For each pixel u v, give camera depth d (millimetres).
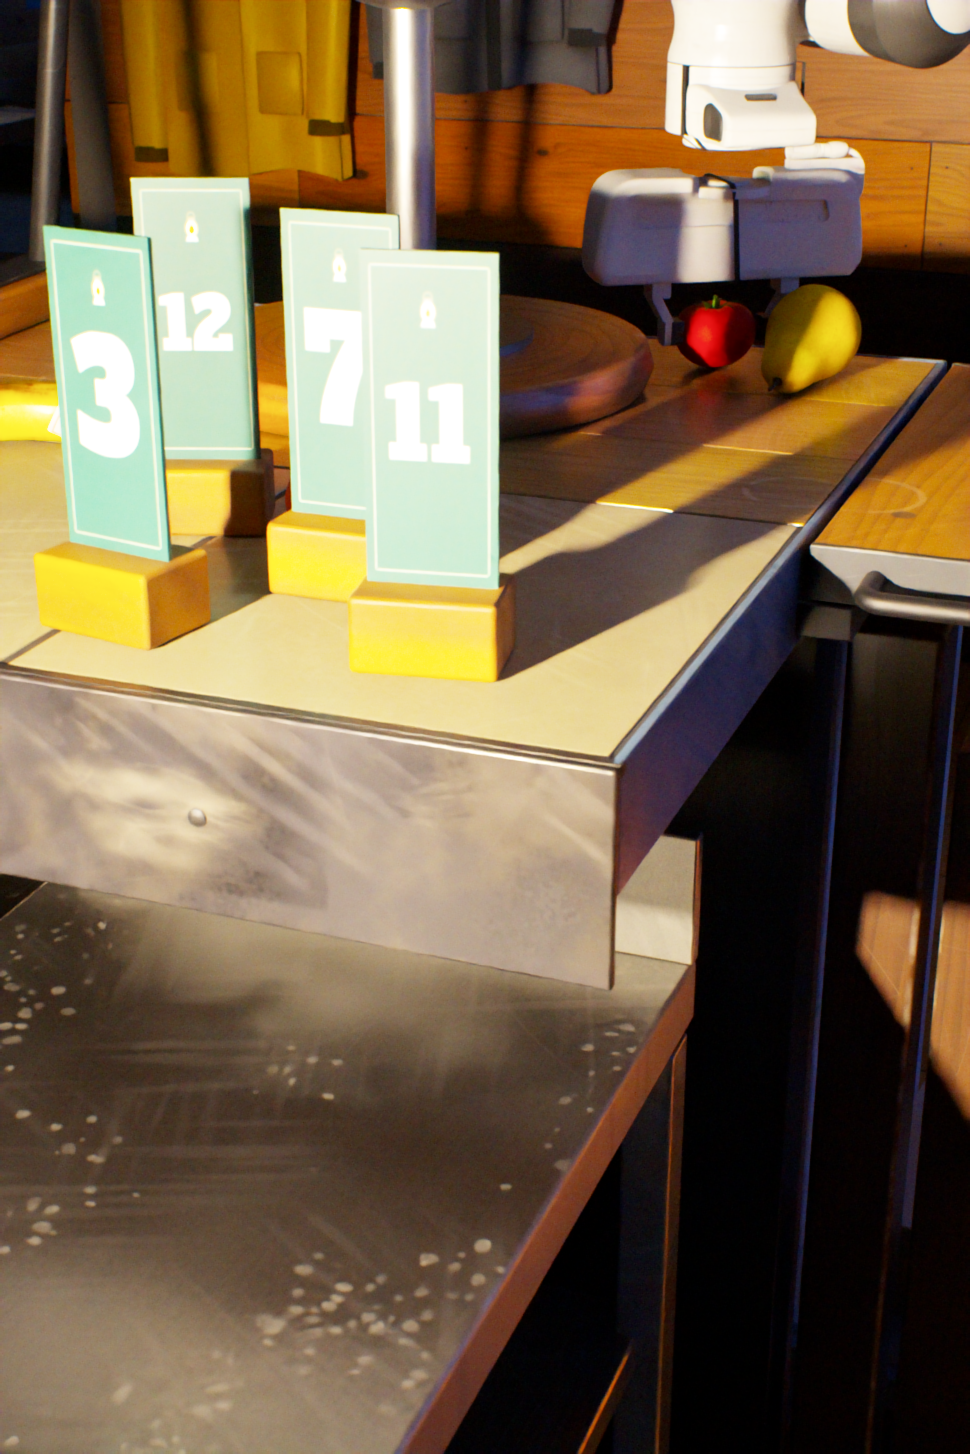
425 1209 964
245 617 1029
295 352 1028
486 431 923
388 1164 996
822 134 3589
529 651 986
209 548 1129
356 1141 1014
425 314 908
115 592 980
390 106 1379
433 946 924
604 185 1436
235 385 1135
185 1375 860
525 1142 1013
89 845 975
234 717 917
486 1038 1101
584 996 1141
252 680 952
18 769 974
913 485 1237
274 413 1325
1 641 998
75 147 4127
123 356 958
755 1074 1410
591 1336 1245
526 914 900
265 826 933
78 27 4027
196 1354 872
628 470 1267
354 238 994
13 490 1230
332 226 996
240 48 3774
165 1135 1019
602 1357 1227
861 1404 1494
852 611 1139
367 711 918
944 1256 1437
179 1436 827
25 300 1618
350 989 1148
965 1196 1412
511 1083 1061
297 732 908
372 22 3679
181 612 997
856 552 1125
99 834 970
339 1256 932
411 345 914
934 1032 1374
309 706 923
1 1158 1001
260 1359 869
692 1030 1415
